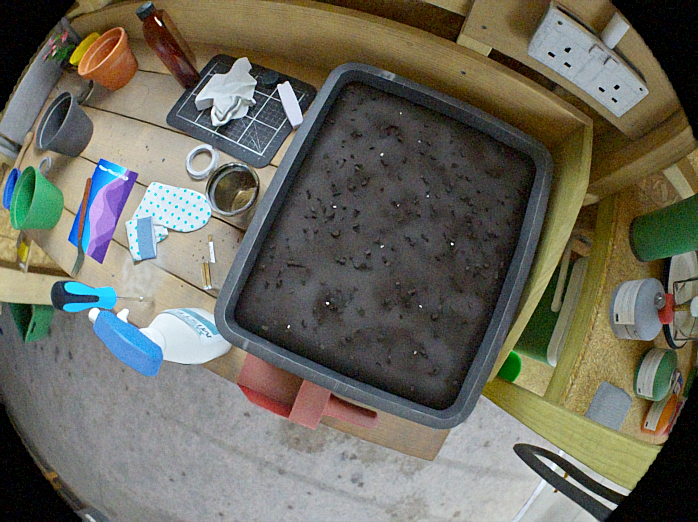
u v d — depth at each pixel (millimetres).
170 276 496
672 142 221
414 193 408
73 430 1265
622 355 376
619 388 363
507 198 406
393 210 408
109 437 1266
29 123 539
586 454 233
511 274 385
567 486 214
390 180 412
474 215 404
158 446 1264
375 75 405
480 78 398
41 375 1304
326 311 394
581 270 573
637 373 361
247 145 515
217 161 509
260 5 401
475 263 394
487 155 412
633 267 392
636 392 357
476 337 387
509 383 487
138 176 518
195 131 521
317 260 402
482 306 391
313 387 425
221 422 1279
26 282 912
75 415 1278
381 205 407
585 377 376
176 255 499
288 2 387
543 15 233
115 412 1284
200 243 501
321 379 363
